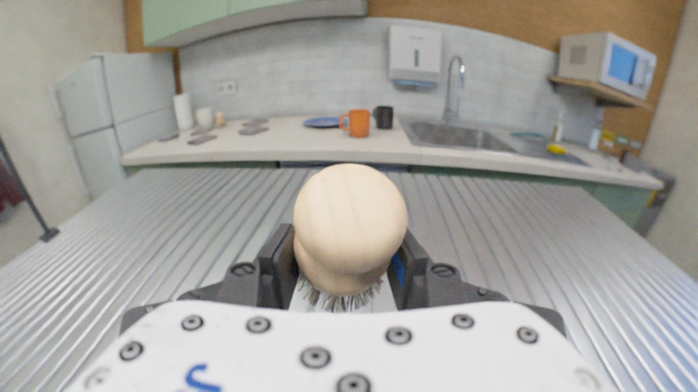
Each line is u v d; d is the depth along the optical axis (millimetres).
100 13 769
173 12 739
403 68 1015
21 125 497
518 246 372
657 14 509
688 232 588
